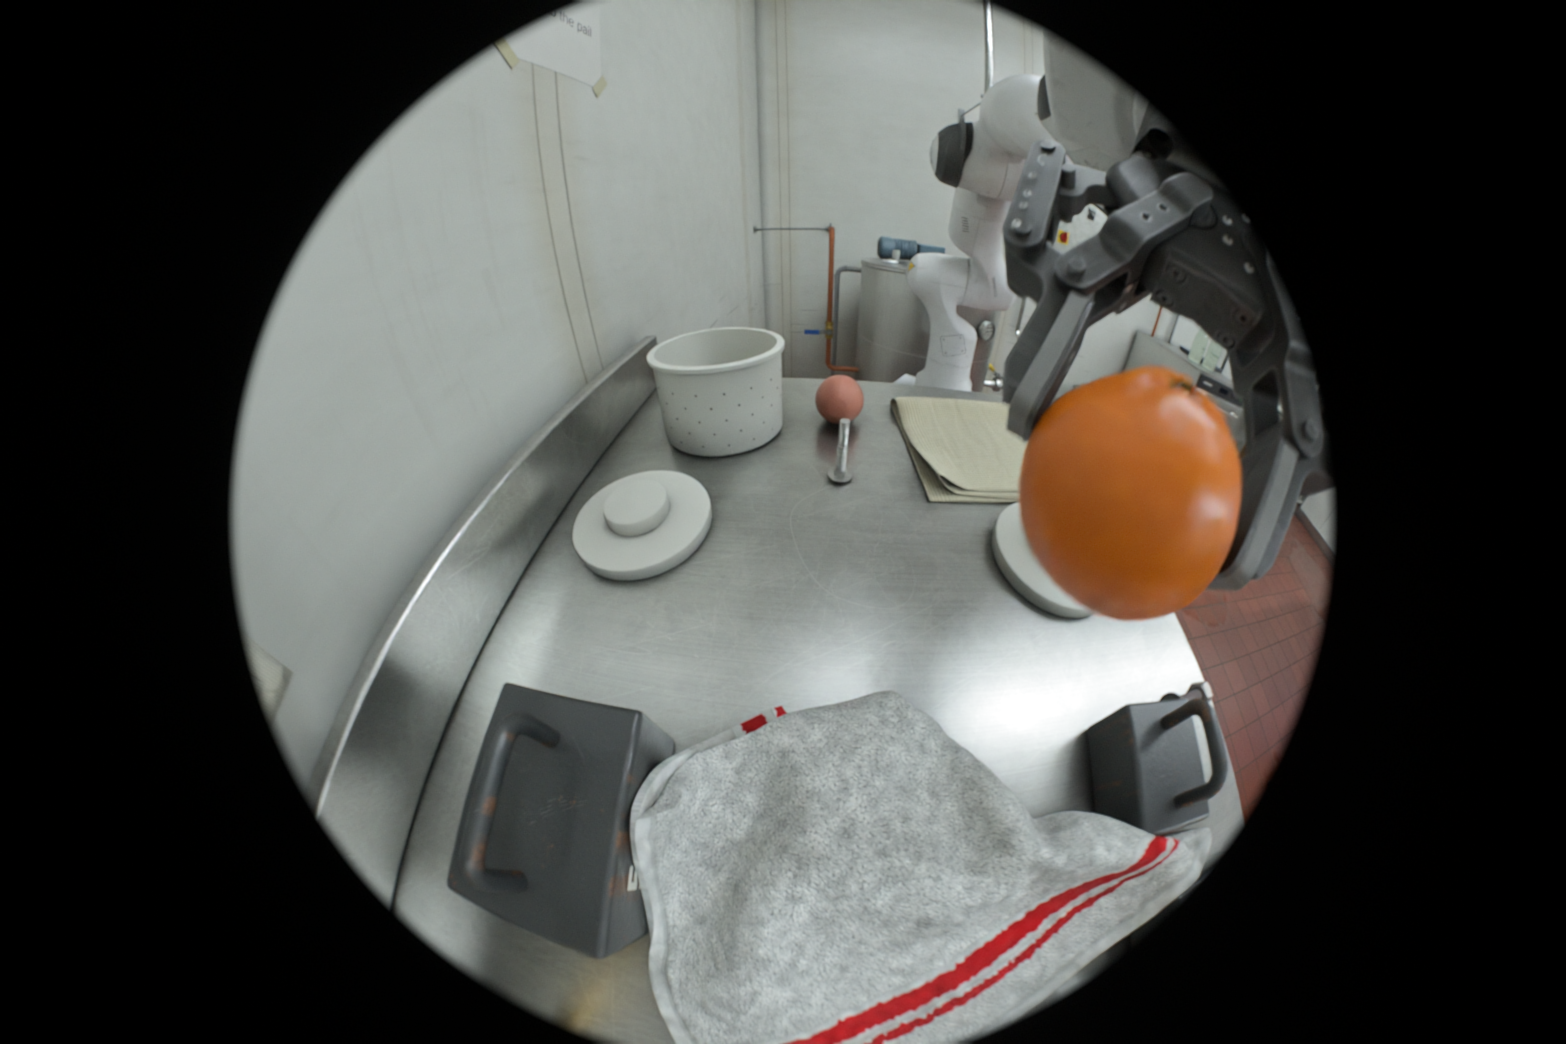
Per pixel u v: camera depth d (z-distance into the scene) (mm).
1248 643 810
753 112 1021
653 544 290
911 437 415
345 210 71
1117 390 51
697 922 112
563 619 252
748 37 703
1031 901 97
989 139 275
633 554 283
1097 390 55
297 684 81
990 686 209
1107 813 121
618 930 83
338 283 91
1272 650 729
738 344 445
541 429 312
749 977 82
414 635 162
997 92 182
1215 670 791
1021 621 242
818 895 110
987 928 95
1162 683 181
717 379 339
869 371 1473
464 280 198
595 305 404
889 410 479
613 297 442
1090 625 231
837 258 1611
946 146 324
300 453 94
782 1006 72
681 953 97
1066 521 57
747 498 351
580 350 392
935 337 742
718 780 162
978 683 211
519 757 126
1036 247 68
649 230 498
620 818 114
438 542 217
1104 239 56
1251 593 990
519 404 303
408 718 143
